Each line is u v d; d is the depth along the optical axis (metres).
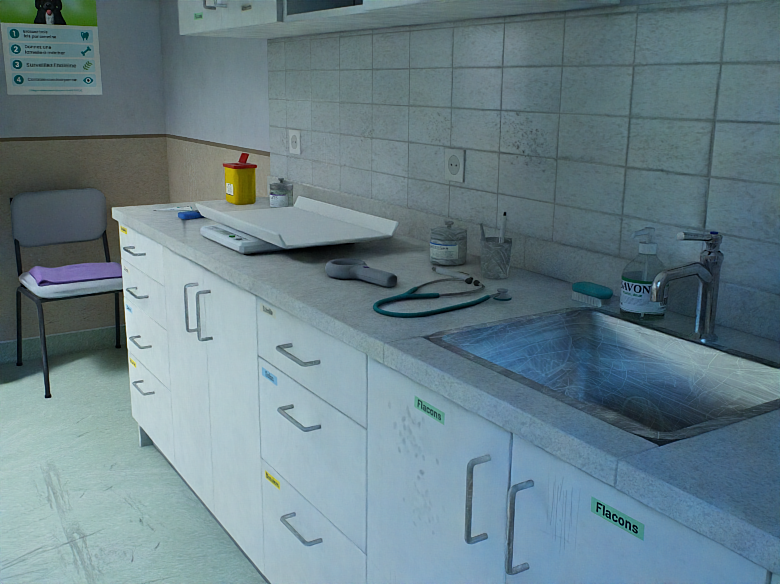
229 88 3.408
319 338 1.649
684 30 1.521
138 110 4.089
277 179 3.072
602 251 1.759
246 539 2.159
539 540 1.142
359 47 2.495
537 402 1.142
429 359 1.316
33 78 3.807
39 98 3.840
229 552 2.403
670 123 1.572
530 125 1.901
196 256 2.164
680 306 1.586
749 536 0.829
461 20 2.074
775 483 0.915
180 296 2.388
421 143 2.281
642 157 1.638
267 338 1.876
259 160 3.237
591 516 1.048
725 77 1.461
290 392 1.803
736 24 1.431
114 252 4.170
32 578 2.269
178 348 2.466
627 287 1.536
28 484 2.796
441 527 1.351
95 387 3.685
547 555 1.131
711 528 0.868
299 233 2.144
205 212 2.393
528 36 1.871
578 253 1.799
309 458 1.760
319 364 1.664
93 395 3.591
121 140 4.075
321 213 2.456
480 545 1.263
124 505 2.663
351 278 1.835
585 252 1.781
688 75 1.525
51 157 3.920
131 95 4.056
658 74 1.582
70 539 2.463
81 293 3.591
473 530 1.274
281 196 2.772
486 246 1.846
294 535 1.781
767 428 1.062
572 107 1.782
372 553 1.568
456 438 1.283
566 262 1.834
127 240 2.815
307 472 1.778
